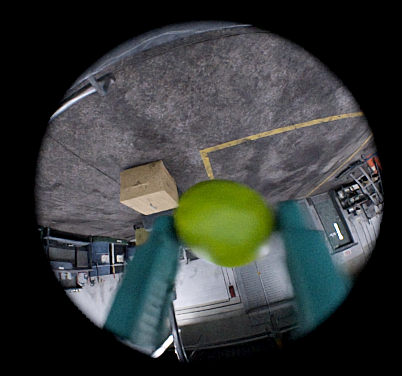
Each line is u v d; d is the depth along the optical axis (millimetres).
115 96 944
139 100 1022
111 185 1899
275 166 2484
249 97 1206
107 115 1052
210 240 75
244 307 4493
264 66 977
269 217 84
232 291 4381
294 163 2540
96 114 1016
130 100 1003
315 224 5000
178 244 104
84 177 1613
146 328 58
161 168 1592
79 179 1618
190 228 79
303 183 3701
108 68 765
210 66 921
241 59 910
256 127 1555
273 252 4953
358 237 4609
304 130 1757
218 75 989
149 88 963
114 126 1156
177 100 1100
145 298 60
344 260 4458
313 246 57
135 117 1139
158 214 2059
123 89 918
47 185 1524
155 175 1567
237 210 76
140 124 1210
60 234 3114
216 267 5112
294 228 67
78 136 1128
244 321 4358
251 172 2487
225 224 74
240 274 4863
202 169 2064
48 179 1445
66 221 2552
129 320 52
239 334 4225
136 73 850
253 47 843
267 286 4595
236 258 79
